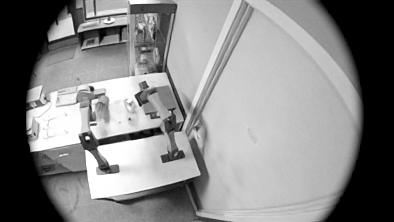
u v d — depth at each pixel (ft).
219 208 4.233
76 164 4.587
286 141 1.898
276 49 1.760
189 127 4.897
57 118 3.631
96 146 2.578
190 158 4.250
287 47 1.599
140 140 4.151
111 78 8.637
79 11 7.491
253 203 2.719
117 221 4.887
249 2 1.653
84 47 9.160
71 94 4.064
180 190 6.370
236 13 1.948
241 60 2.425
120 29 10.524
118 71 9.066
